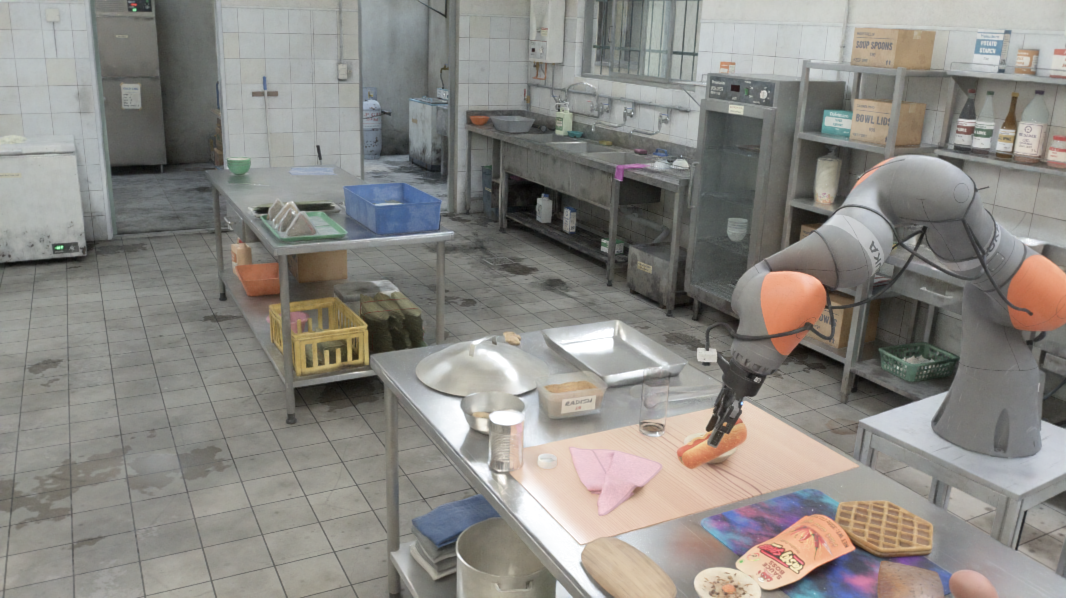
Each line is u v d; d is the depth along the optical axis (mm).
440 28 10929
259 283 4840
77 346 4588
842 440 3846
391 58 11186
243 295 4893
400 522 3095
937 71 4005
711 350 1672
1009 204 3977
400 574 2511
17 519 2999
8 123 6218
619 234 6964
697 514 1684
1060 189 3752
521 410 2015
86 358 4434
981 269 1684
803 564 1482
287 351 3708
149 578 2720
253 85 6948
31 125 6291
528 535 1618
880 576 1397
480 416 1977
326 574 2784
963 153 3947
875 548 1554
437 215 3872
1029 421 1909
